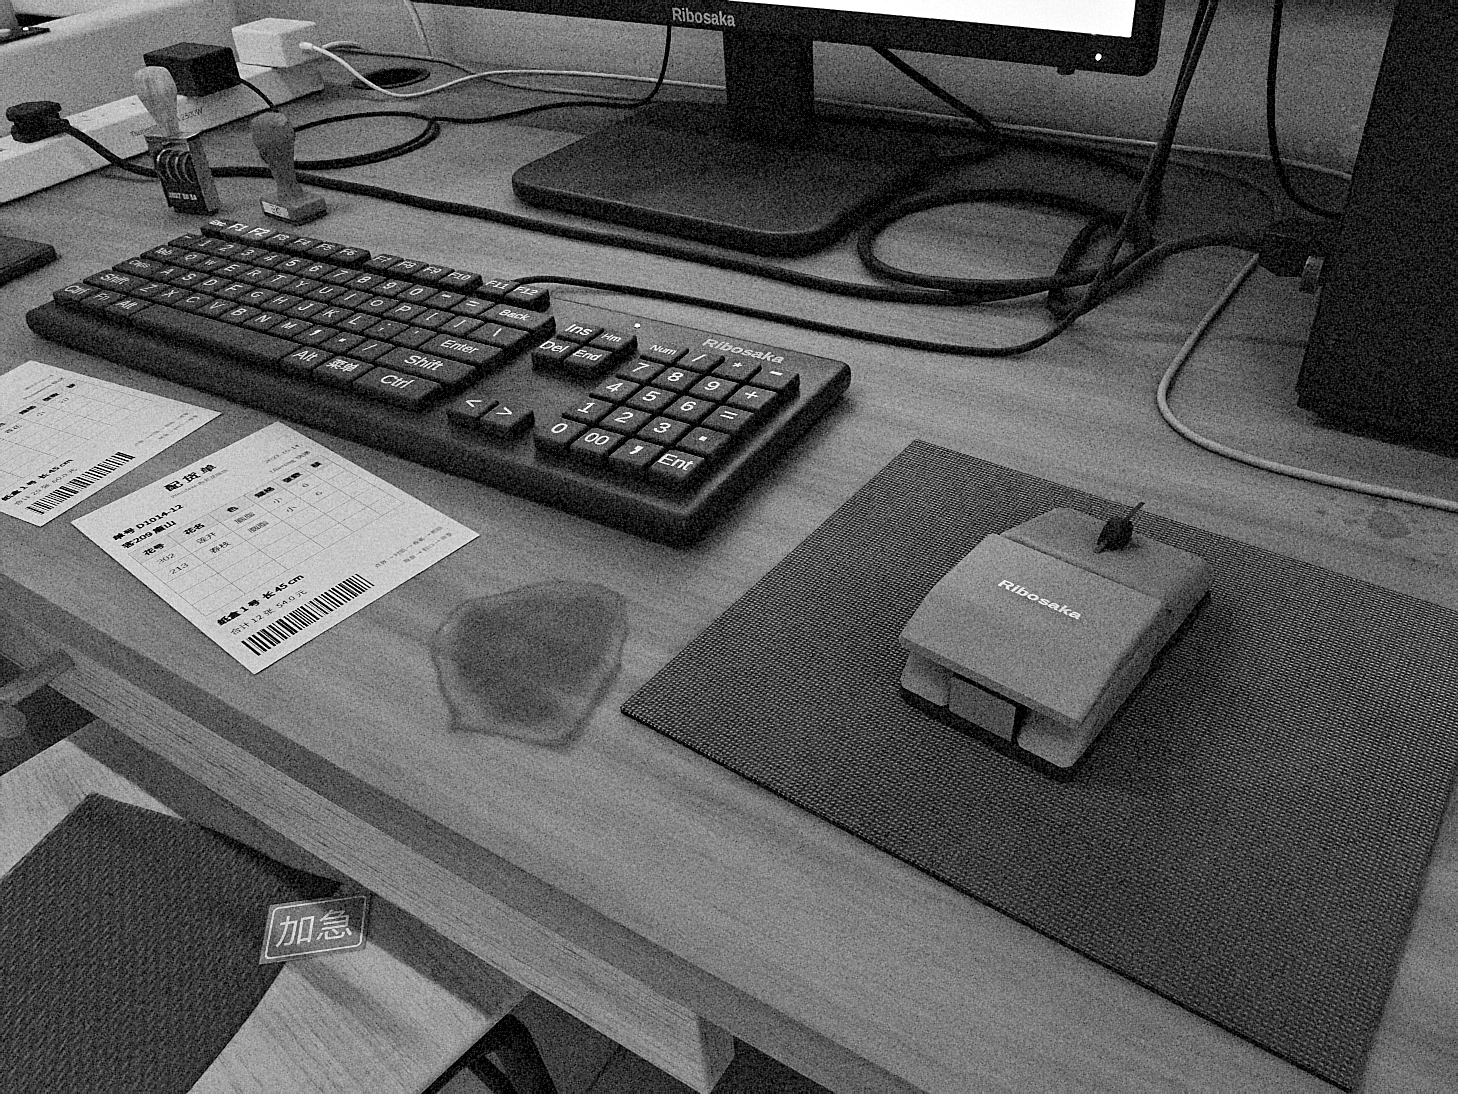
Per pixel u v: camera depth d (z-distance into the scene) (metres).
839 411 0.505
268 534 0.453
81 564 0.444
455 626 0.401
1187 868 0.299
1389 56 0.384
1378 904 0.286
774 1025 0.282
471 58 1.120
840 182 0.690
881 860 0.311
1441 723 0.334
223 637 0.402
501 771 0.345
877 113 0.855
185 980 0.631
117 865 0.699
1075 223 0.663
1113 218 0.643
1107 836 0.309
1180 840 0.306
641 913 0.302
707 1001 0.296
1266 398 0.494
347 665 0.388
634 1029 0.373
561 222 0.710
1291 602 0.381
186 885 0.684
